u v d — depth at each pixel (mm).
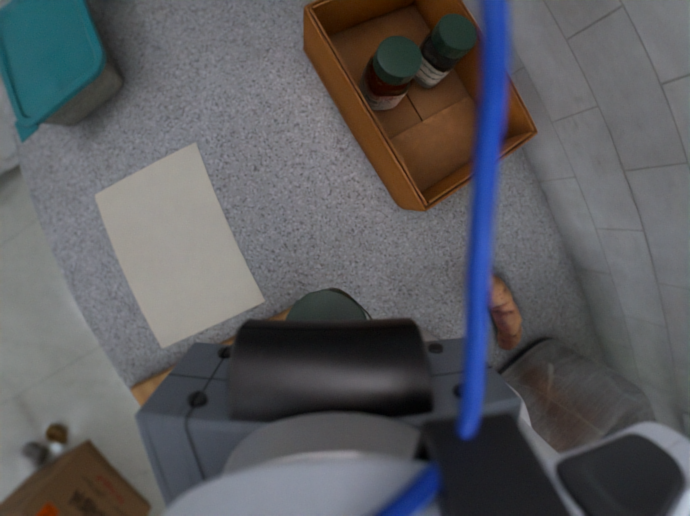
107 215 281
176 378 79
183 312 303
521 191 437
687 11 170
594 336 472
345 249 364
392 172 315
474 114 411
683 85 203
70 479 651
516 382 367
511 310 386
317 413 72
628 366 423
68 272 260
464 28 293
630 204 312
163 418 61
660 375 358
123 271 284
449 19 289
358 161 374
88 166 276
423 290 388
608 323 433
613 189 326
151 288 293
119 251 284
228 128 332
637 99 250
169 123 310
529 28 321
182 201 311
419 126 389
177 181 310
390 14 386
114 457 863
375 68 281
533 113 388
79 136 273
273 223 342
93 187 277
